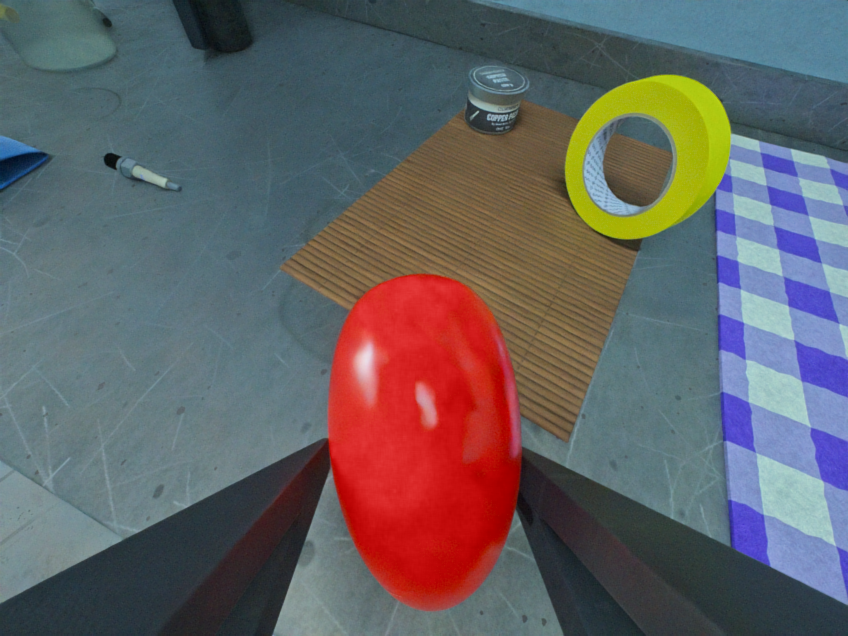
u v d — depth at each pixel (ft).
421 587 0.204
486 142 1.304
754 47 1.377
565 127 1.401
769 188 1.261
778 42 1.343
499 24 1.606
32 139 1.139
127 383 0.731
